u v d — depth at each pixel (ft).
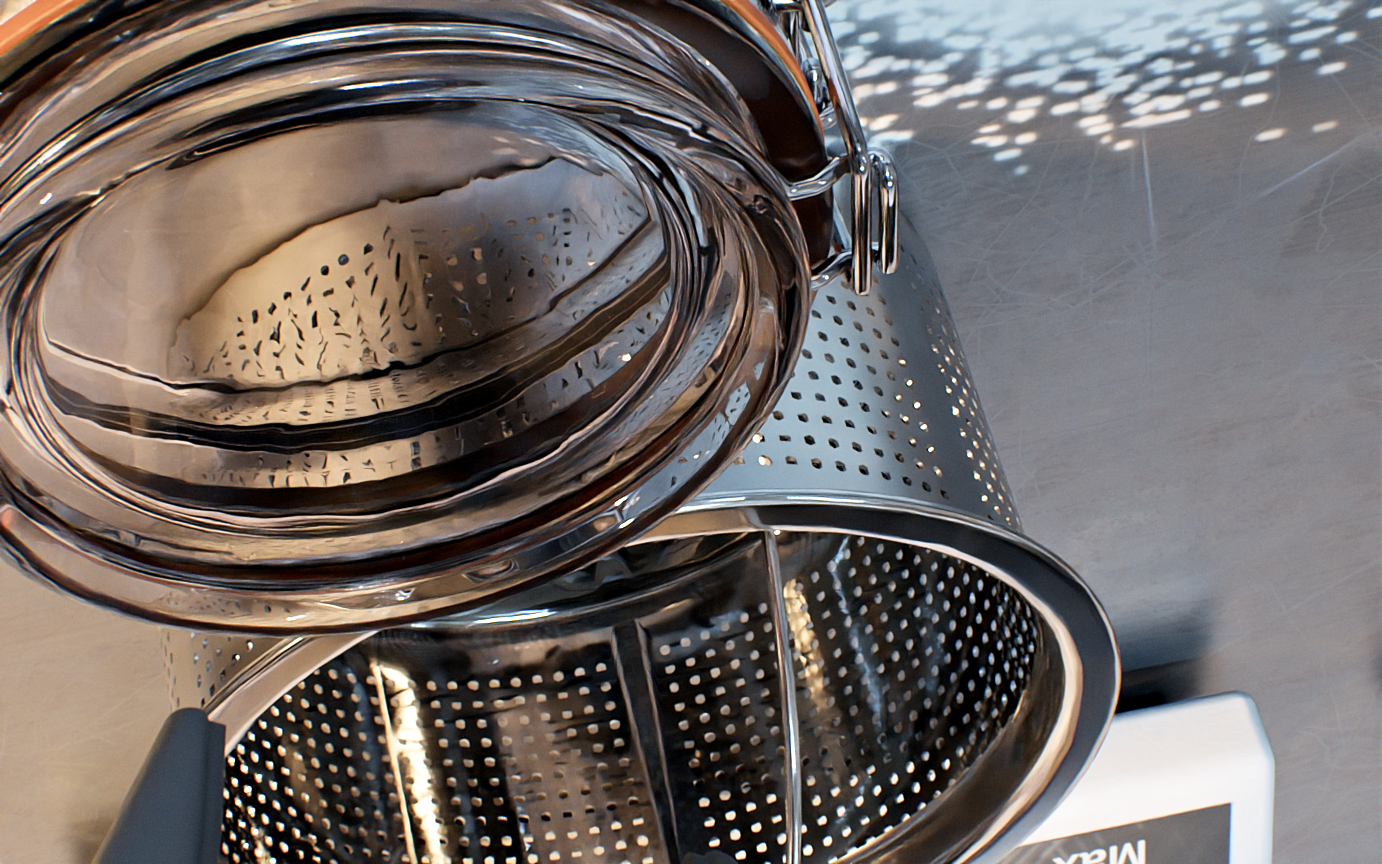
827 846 1.622
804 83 1.018
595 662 1.720
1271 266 1.636
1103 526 1.801
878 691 1.637
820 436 1.339
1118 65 1.478
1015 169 1.526
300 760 1.610
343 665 1.673
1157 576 1.859
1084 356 1.664
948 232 1.554
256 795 1.559
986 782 1.553
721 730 1.682
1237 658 1.960
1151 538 1.823
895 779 1.887
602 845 1.655
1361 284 1.667
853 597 1.669
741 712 1.682
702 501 1.268
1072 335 1.646
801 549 1.705
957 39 1.439
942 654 1.603
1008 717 1.544
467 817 1.650
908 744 1.611
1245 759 1.896
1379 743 2.098
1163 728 1.907
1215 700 1.921
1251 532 1.843
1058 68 1.471
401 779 1.647
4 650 1.660
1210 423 1.741
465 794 1.659
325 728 1.790
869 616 1.656
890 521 1.306
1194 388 1.710
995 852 1.566
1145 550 1.833
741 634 1.705
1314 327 1.689
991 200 1.541
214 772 0.552
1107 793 1.884
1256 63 1.502
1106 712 1.477
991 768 1.551
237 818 1.529
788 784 1.282
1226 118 1.530
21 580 1.614
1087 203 1.560
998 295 1.604
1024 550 1.347
